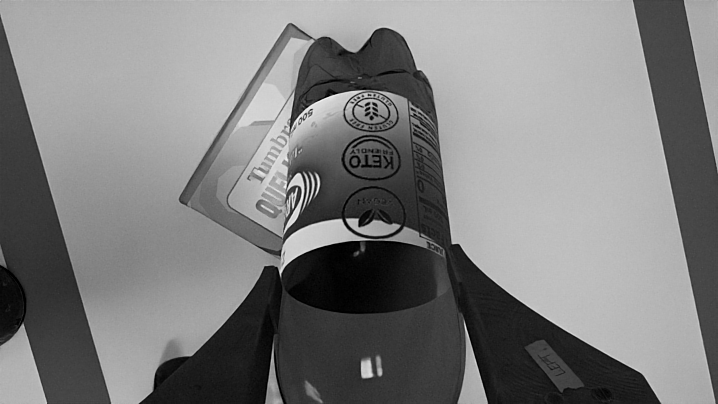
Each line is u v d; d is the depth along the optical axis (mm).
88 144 344
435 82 369
